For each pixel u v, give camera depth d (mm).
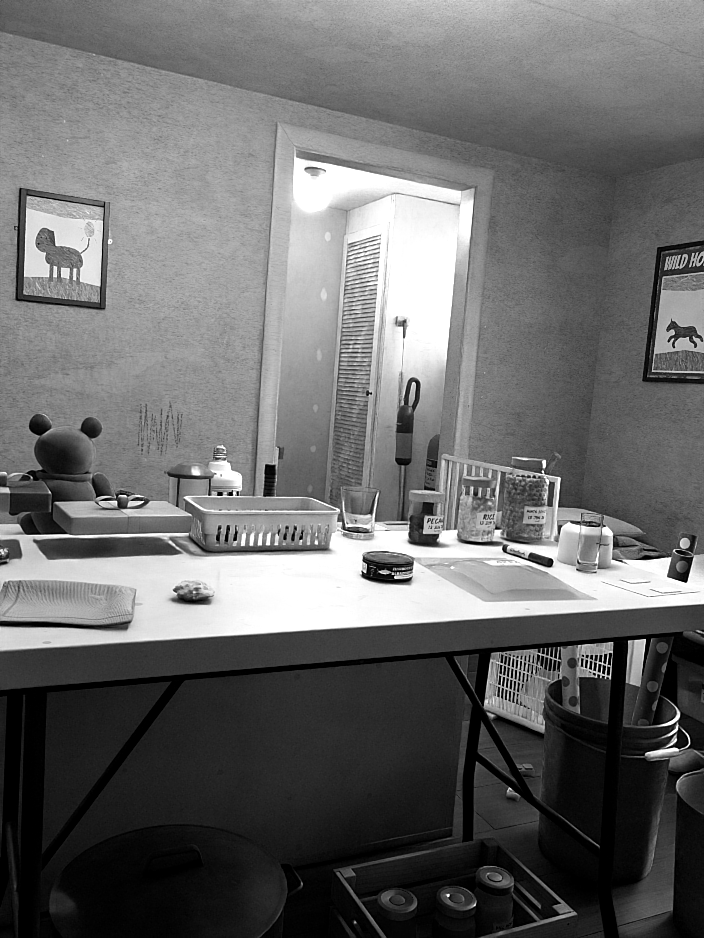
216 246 3135
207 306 3150
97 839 1562
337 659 1030
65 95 2842
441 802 1906
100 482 1573
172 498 1625
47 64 2806
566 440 3991
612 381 3907
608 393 3929
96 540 1423
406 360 4719
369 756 1803
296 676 1700
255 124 3139
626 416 3819
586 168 3801
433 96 2998
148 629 960
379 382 4677
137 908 1163
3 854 1385
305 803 1749
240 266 3186
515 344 3789
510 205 3680
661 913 1696
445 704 1874
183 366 3140
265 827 1714
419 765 1865
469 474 3772
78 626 951
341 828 1796
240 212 3158
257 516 1413
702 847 1566
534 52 2518
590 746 1731
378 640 1052
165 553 1363
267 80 2982
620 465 3846
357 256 4939
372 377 4713
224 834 1396
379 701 1796
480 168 3570
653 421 3668
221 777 1656
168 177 3026
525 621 1152
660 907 1716
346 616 1077
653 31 2299
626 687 1992
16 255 2841
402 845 1872
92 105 2884
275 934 1213
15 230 2828
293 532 1512
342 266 5127
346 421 5038
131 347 3048
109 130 2918
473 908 1439
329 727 1750
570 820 1802
